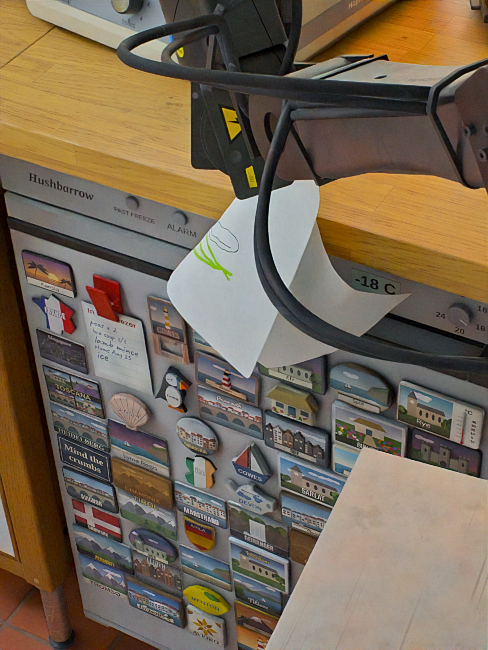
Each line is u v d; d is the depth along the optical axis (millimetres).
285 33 804
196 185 1146
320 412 1305
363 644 863
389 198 1110
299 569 1485
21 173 1315
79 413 1515
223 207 1146
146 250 1290
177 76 610
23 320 1530
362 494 959
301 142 715
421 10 1349
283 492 1403
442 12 1344
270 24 797
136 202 1252
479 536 926
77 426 1531
